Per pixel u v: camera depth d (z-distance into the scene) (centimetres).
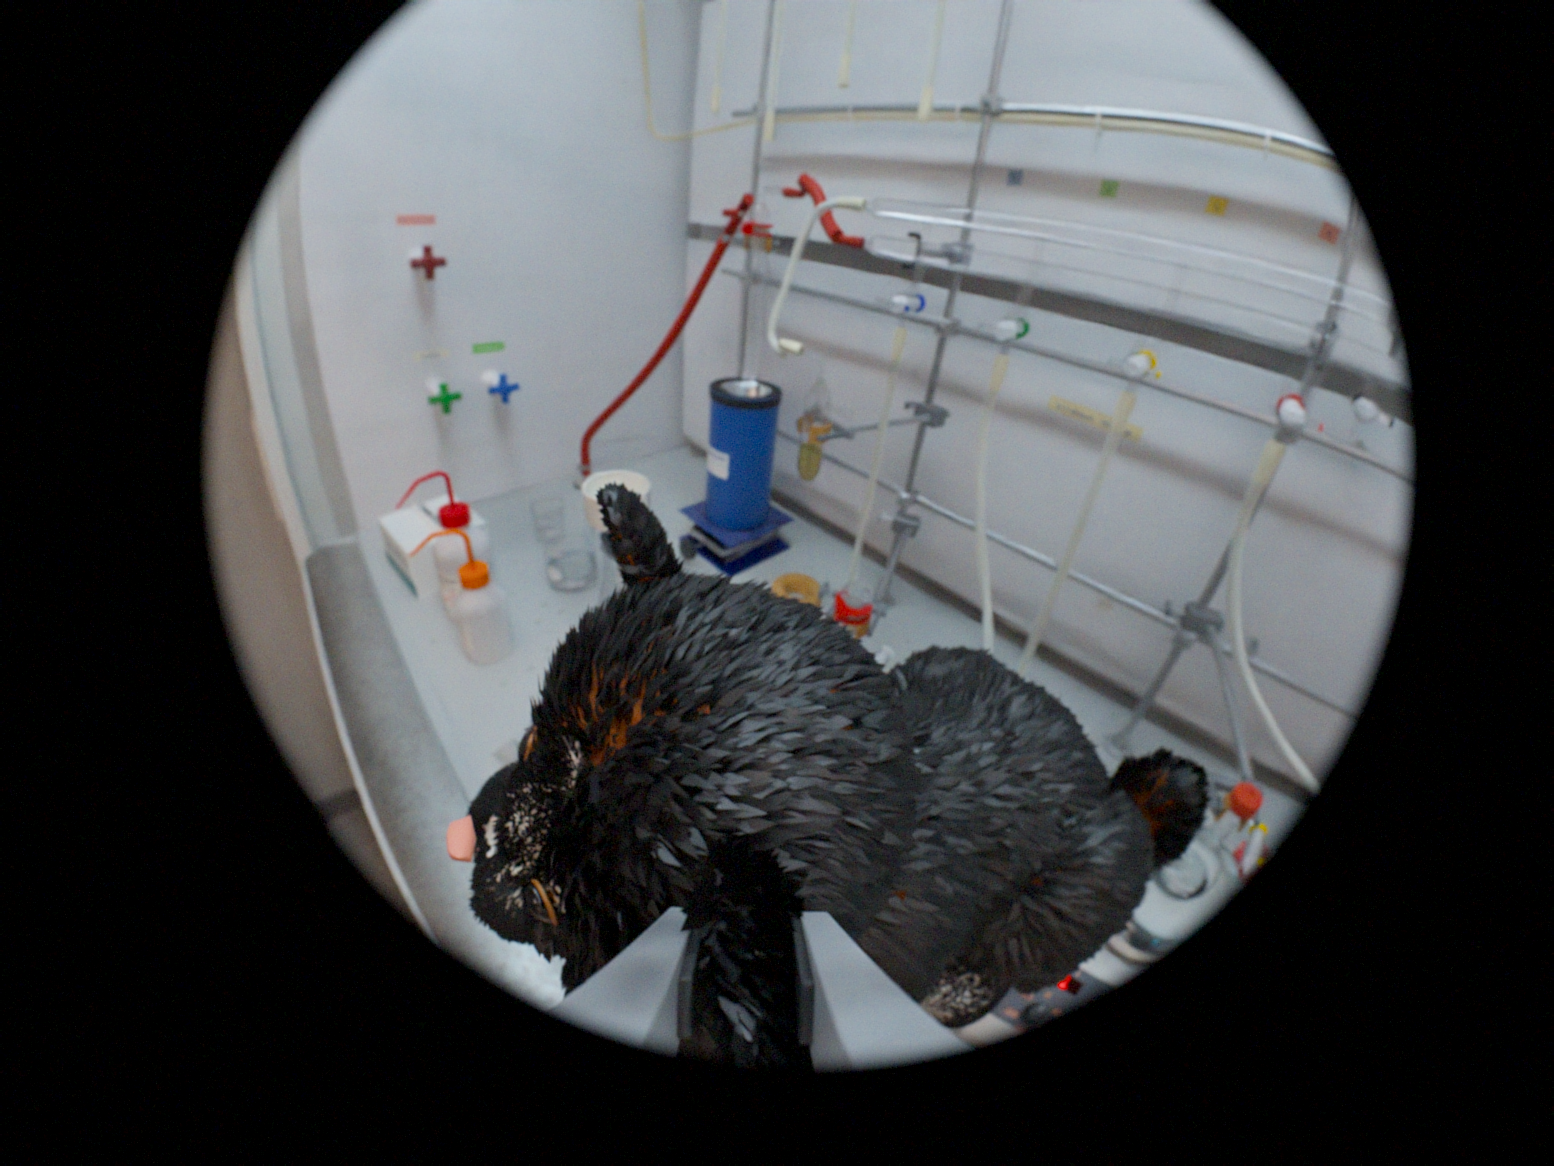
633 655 13.3
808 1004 6.8
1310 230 44.7
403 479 88.1
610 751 11.8
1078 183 59.2
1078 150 58.1
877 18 70.0
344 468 80.0
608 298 105.4
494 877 12.8
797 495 105.8
